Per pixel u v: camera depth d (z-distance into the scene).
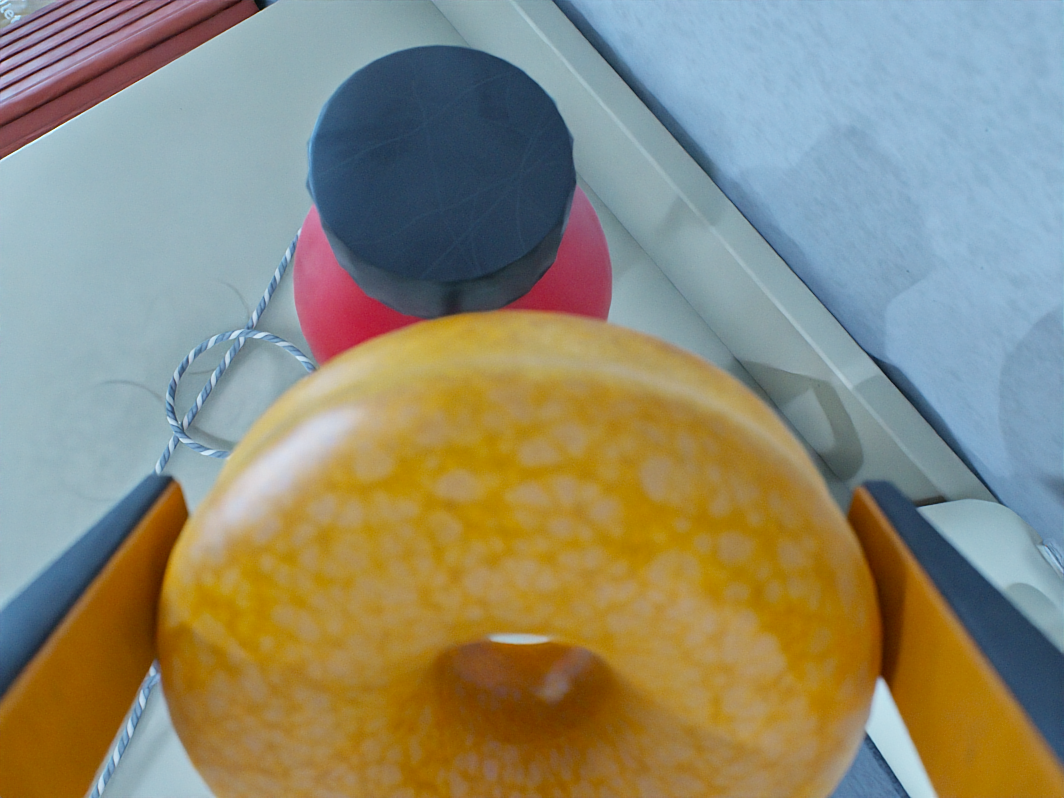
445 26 0.446
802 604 0.077
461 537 0.071
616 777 0.097
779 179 0.331
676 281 0.407
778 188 0.336
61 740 0.077
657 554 0.072
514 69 0.174
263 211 0.412
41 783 0.073
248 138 0.422
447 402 0.073
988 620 0.078
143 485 0.100
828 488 0.391
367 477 0.072
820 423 0.371
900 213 0.285
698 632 0.076
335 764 0.090
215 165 0.417
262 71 0.433
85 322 0.392
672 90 0.356
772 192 0.341
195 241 0.406
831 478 0.392
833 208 0.314
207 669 0.082
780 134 0.313
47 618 0.078
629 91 0.360
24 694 0.071
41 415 0.380
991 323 0.281
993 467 0.331
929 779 0.083
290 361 0.393
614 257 0.416
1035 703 0.069
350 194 0.164
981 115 0.233
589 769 0.100
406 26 0.444
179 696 0.086
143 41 0.861
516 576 0.072
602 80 0.361
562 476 0.070
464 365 0.078
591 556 0.072
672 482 0.072
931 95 0.243
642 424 0.073
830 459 0.385
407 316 0.190
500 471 0.070
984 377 0.301
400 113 0.170
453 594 0.074
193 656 0.082
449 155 0.168
